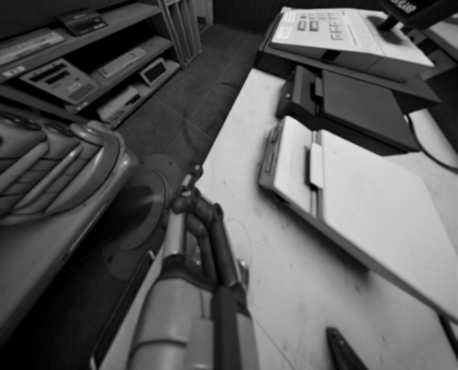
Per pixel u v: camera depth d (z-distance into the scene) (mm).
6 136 167
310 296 171
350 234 138
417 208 148
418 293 116
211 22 2706
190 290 85
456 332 150
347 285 175
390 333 152
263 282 180
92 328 557
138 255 662
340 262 187
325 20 454
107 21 898
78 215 272
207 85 1533
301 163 200
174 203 131
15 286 216
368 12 454
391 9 329
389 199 155
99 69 1039
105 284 631
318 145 201
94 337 544
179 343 69
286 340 152
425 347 146
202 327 73
